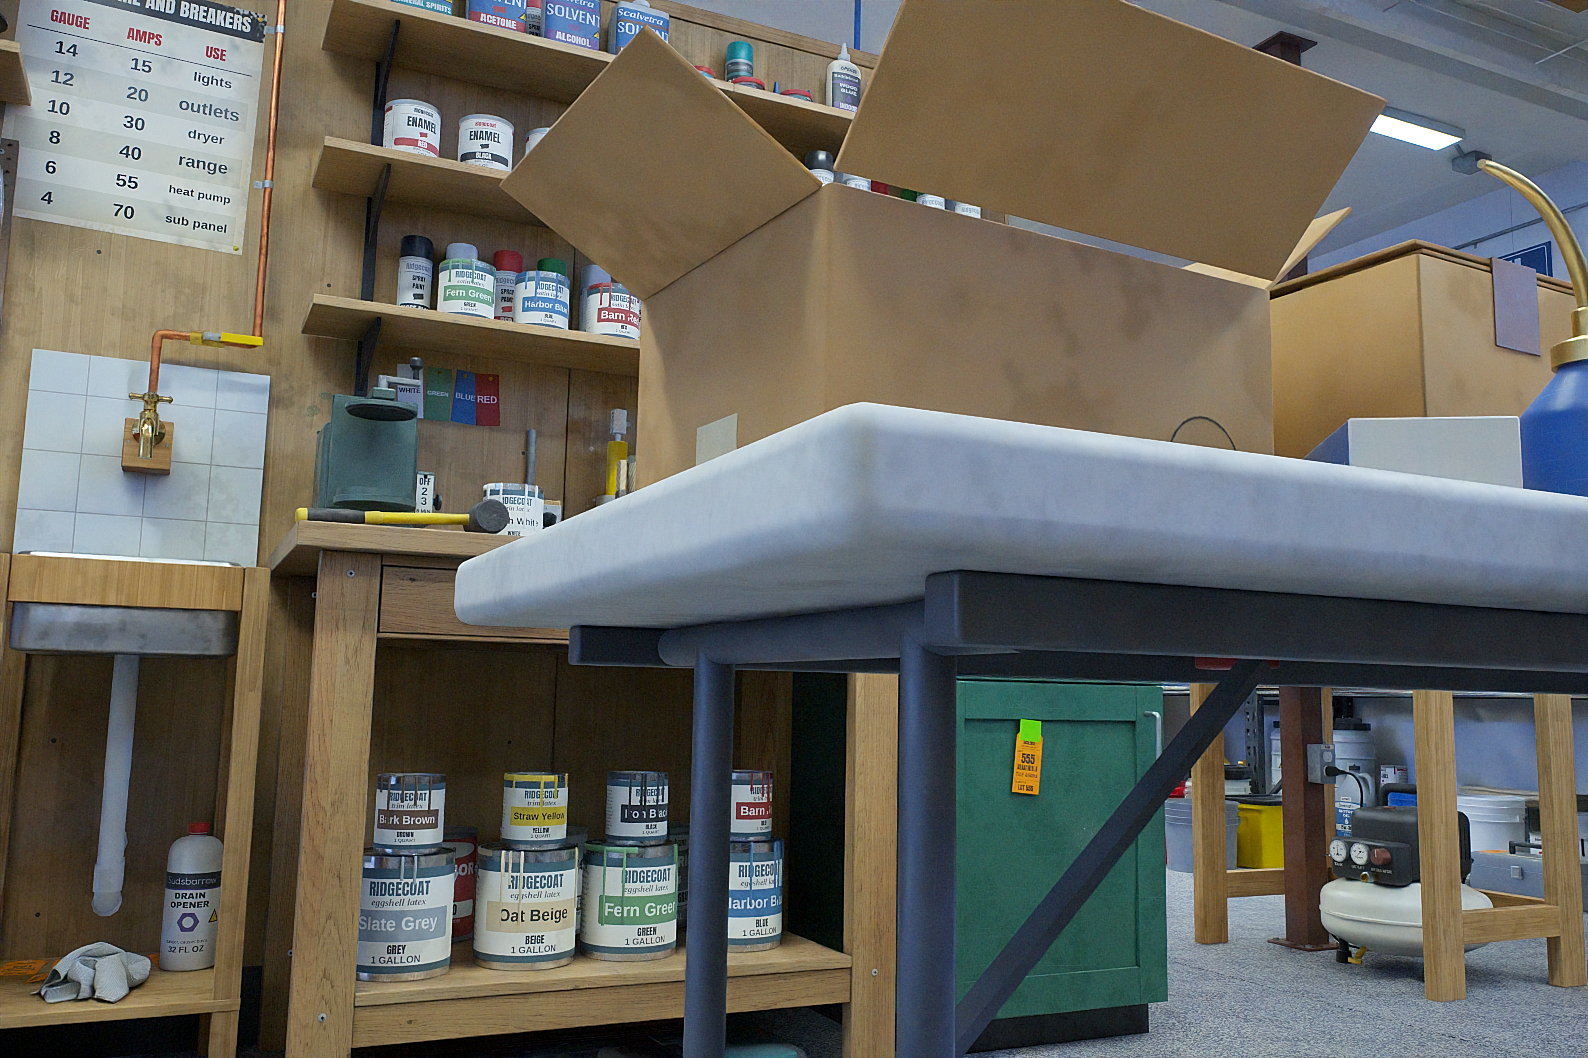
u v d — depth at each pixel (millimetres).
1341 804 5519
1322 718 3698
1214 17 3799
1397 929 3150
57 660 2332
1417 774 3034
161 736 2391
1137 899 2572
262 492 2512
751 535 443
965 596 452
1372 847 3255
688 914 778
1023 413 654
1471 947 3145
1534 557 513
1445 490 496
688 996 770
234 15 2584
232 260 2534
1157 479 433
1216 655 507
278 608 2501
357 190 2612
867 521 386
